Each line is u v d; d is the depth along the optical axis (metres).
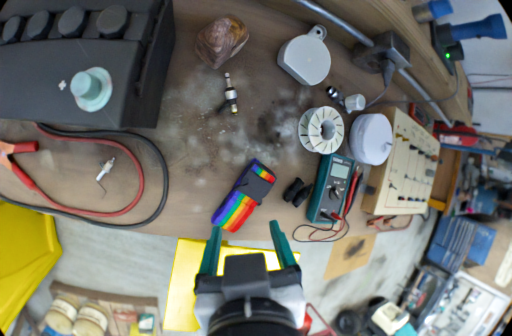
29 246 0.623
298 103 0.382
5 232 0.441
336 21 0.281
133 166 0.304
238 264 0.131
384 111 0.458
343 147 0.443
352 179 0.465
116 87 0.118
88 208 0.284
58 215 0.261
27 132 0.211
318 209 0.410
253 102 0.352
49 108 0.099
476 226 1.955
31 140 0.218
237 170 0.367
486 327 1.147
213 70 0.317
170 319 0.424
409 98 0.517
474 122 0.673
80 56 0.100
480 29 0.148
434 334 2.165
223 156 0.354
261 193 0.361
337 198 0.411
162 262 1.253
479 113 0.560
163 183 0.327
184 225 0.353
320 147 0.371
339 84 0.407
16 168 0.199
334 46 0.385
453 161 0.957
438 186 1.062
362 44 0.345
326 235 0.480
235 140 0.355
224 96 0.333
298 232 0.445
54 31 0.085
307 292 1.821
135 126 0.175
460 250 2.139
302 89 0.379
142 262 1.202
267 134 0.373
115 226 0.301
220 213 0.343
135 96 0.154
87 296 0.990
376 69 0.373
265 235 0.416
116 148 0.288
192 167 0.339
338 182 0.415
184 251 0.403
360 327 1.860
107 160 0.285
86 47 0.101
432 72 0.330
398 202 0.499
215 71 0.319
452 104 0.416
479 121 0.626
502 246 1.493
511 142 0.366
